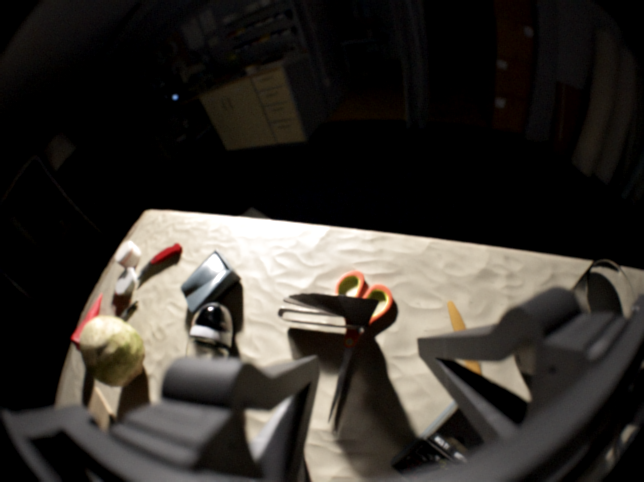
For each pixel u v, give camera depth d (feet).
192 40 6.037
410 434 0.563
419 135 6.436
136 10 3.038
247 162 7.780
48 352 4.401
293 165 6.814
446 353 0.238
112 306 1.282
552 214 3.543
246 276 1.162
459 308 0.803
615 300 0.236
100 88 6.796
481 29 4.289
